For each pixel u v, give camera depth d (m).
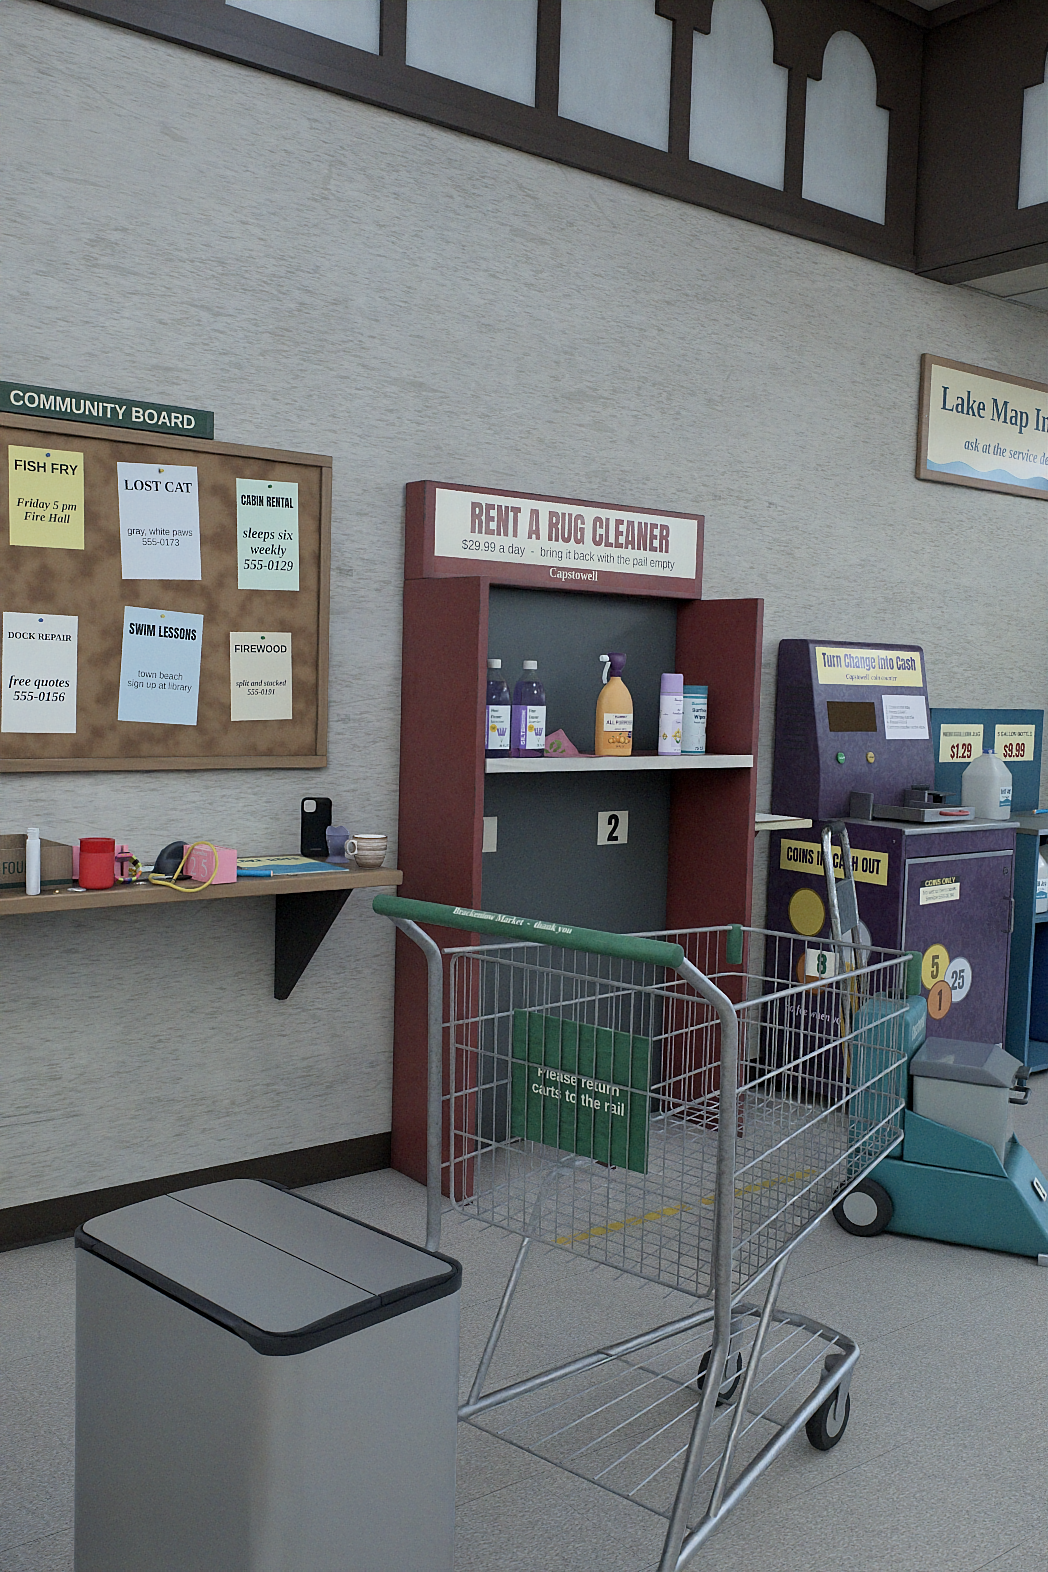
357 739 3.865
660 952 1.851
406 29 3.789
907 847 4.442
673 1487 2.472
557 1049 2.185
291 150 3.616
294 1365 1.567
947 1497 2.466
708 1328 3.084
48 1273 3.265
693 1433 1.977
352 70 3.681
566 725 4.272
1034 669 5.758
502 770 3.705
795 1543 2.321
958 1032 4.678
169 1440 1.690
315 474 3.705
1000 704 5.636
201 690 3.557
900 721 4.946
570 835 4.314
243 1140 3.746
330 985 3.871
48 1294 3.156
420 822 3.865
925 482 5.249
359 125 3.728
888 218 4.986
